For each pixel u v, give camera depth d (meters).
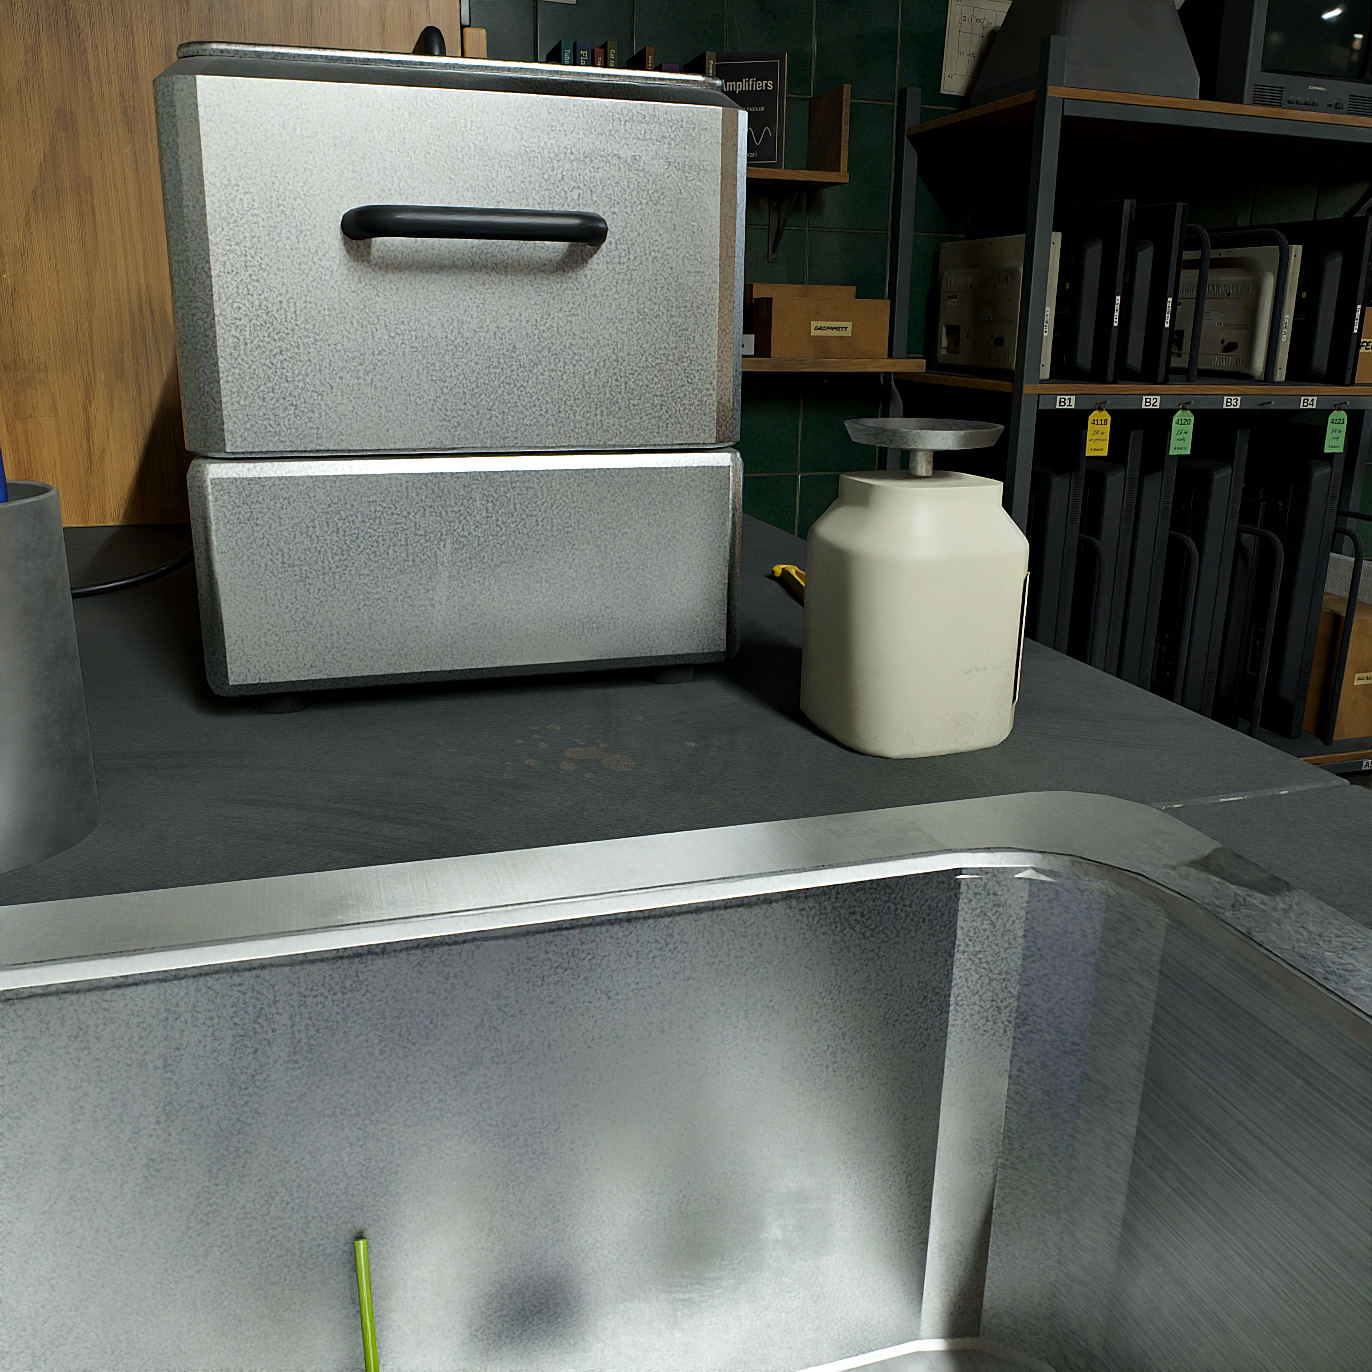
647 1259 0.338
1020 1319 0.372
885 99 2.663
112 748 0.410
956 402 2.918
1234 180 2.977
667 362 0.442
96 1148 0.281
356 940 0.287
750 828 0.349
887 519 0.397
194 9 0.770
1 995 0.264
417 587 0.437
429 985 0.295
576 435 0.439
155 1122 0.283
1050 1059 0.346
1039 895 0.335
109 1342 0.296
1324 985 0.267
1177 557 2.770
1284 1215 0.277
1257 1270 0.286
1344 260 2.481
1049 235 2.224
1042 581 2.583
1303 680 2.851
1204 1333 0.306
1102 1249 0.345
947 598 0.397
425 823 0.354
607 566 0.456
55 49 0.753
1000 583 0.403
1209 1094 0.299
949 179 2.758
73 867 0.321
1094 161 2.852
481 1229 0.319
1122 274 2.282
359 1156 0.302
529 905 0.301
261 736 0.425
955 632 0.401
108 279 0.798
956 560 0.394
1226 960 0.290
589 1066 0.315
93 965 0.271
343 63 0.391
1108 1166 0.339
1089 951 0.332
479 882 0.312
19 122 0.758
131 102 0.774
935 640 0.399
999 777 0.396
